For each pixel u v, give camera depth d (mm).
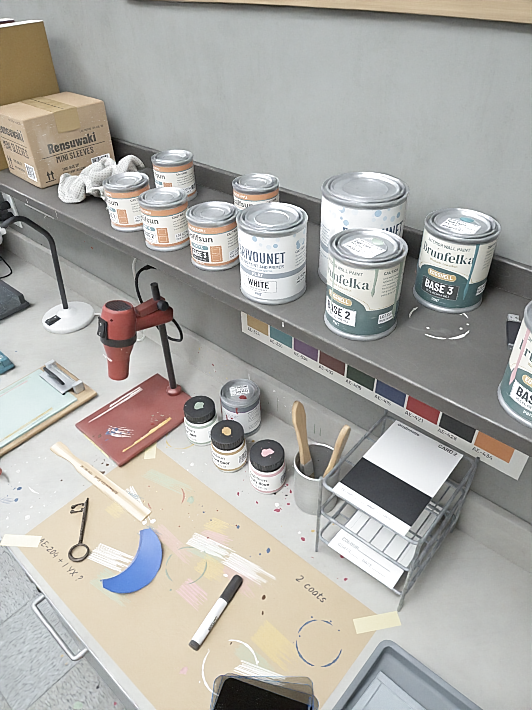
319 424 1090
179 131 962
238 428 1049
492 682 752
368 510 757
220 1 742
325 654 792
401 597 810
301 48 707
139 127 1037
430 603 850
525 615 828
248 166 888
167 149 1012
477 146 615
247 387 1130
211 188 960
